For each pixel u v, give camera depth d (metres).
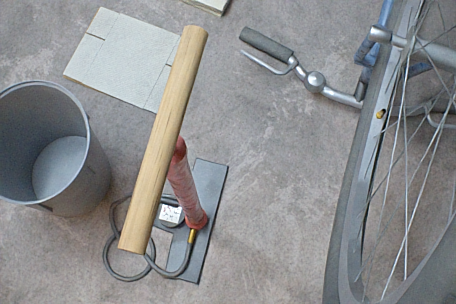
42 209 0.976
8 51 1.244
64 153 1.170
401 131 1.177
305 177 1.153
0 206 1.144
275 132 1.180
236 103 1.199
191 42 0.569
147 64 1.215
